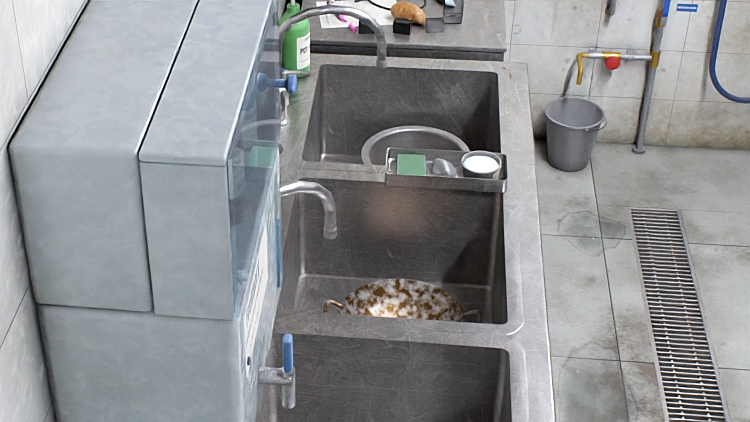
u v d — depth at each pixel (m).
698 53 4.323
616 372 3.582
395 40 3.461
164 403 1.532
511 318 2.509
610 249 4.056
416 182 2.882
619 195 4.305
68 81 1.448
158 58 1.489
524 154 3.005
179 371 1.496
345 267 3.084
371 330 2.489
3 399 1.385
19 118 1.386
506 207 2.824
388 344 2.472
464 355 2.462
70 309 1.467
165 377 1.505
